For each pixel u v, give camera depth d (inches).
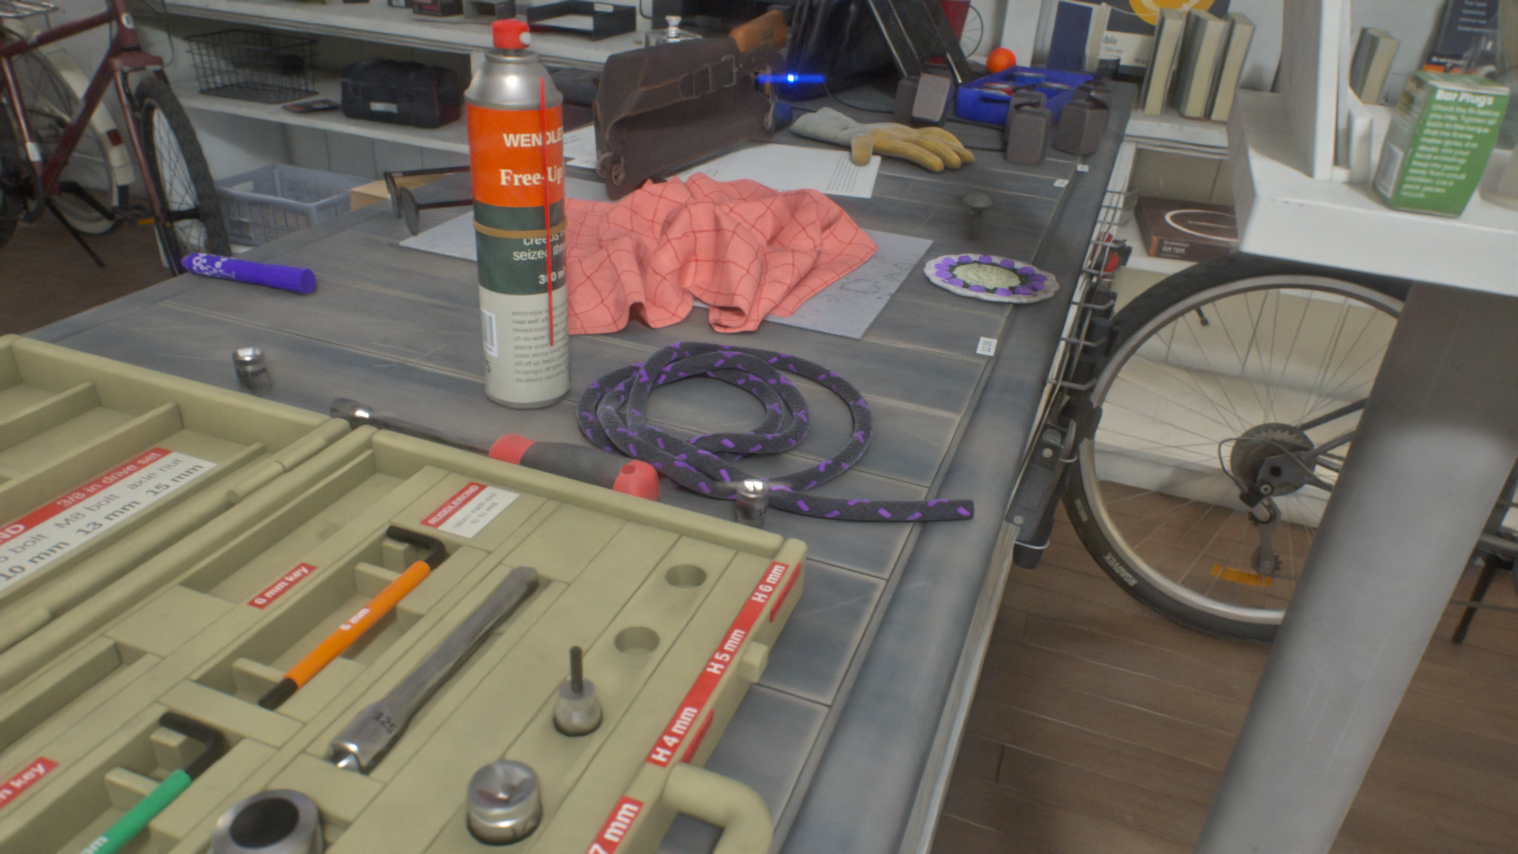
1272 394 104.03
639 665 17.00
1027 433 28.52
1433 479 21.60
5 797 13.93
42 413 23.83
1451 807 62.66
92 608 16.92
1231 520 89.95
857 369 30.44
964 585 21.59
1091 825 59.73
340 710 15.70
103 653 16.58
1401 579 22.73
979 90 61.80
